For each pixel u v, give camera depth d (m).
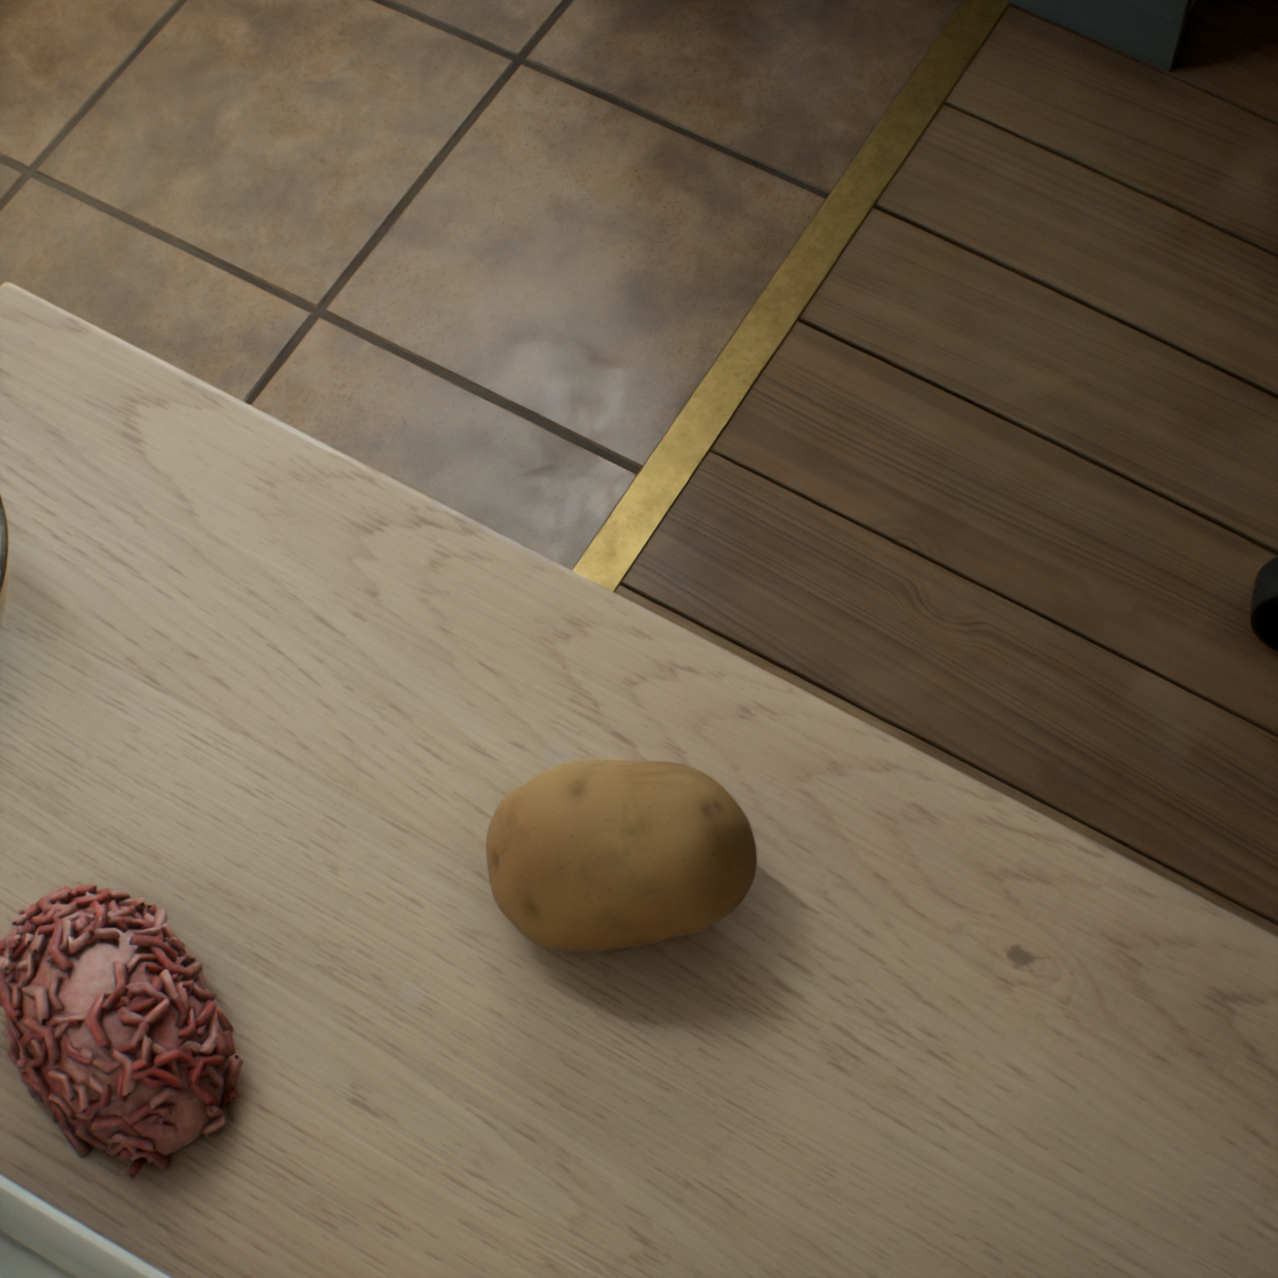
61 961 0.755
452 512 0.866
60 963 0.756
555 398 1.920
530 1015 0.779
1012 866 0.798
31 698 0.836
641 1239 0.744
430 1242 0.745
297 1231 0.748
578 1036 0.775
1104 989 0.777
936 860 0.800
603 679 0.834
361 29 2.108
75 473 0.878
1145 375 1.916
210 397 0.892
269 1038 0.777
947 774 0.814
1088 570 1.836
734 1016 0.777
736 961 0.786
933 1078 0.765
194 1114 0.752
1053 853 0.799
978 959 0.783
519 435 1.905
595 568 1.846
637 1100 0.765
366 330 1.956
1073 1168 0.750
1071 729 1.775
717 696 0.829
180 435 0.884
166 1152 0.754
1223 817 1.739
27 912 0.782
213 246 2.001
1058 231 1.984
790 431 1.900
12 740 0.829
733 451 1.893
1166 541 1.846
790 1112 0.762
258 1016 0.781
